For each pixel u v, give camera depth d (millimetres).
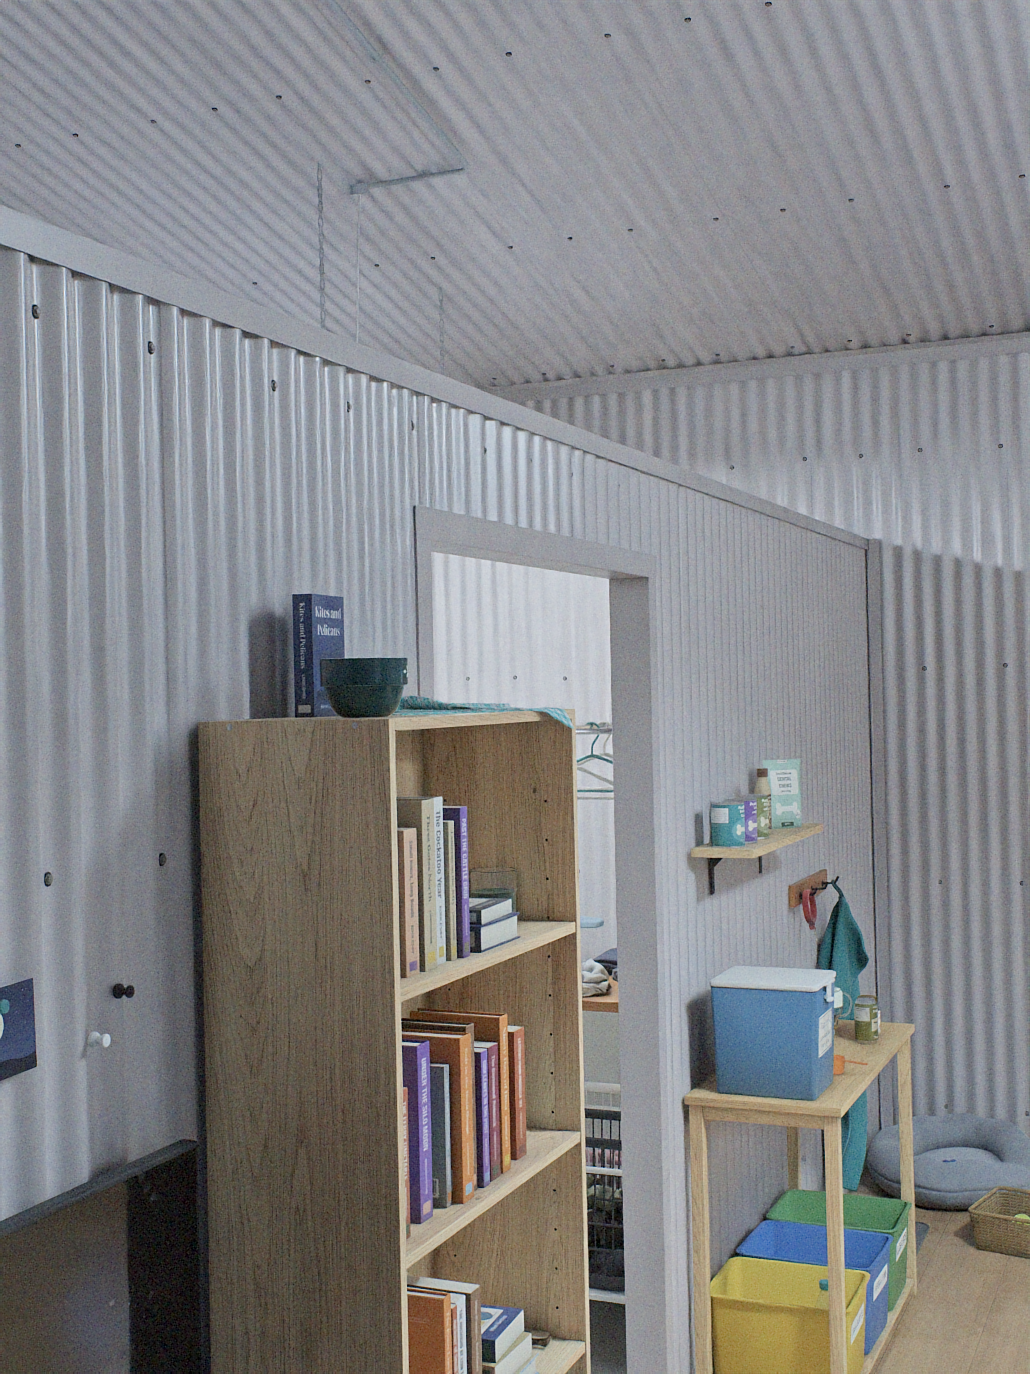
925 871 6450
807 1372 4080
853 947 5511
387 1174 2092
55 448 1963
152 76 4942
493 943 2435
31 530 1910
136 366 2108
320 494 2531
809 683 5540
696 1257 4126
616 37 4593
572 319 6392
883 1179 5769
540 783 2702
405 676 2212
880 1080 6485
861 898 6297
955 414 6393
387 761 2089
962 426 6383
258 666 2377
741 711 4762
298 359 2510
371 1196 2101
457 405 2990
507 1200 2729
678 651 4206
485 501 3141
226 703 2303
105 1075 2028
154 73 4918
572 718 2681
